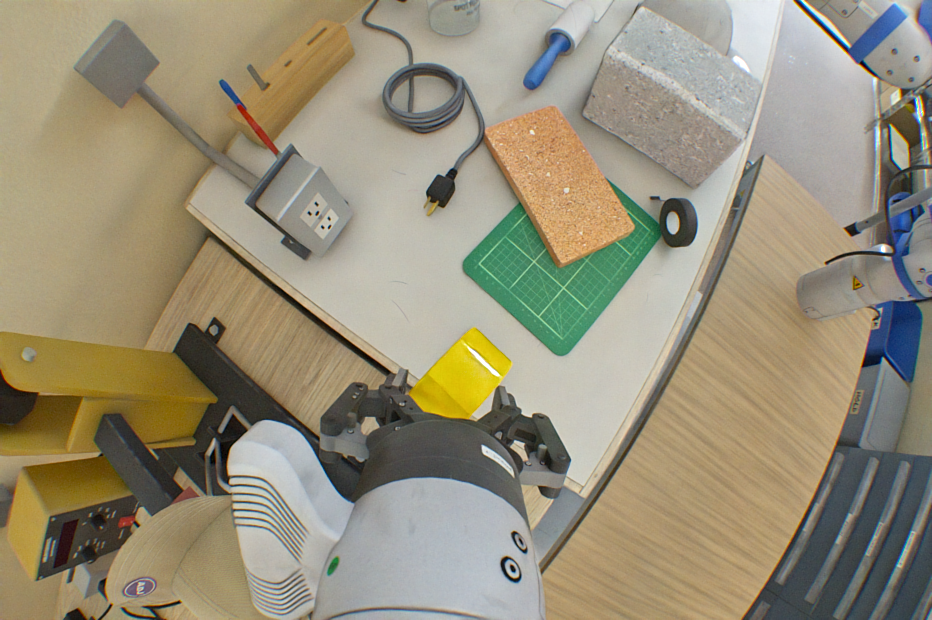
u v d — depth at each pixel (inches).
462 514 4.04
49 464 11.72
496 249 18.78
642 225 18.90
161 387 16.66
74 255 14.81
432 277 18.74
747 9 22.79
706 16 17.39
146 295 21.77
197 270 23.32
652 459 20.77
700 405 21.23
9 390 8.21
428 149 20.00
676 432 21.00
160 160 17.57
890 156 50.39
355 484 19.98
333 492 4.63
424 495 4.29
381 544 3.54
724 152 15.53
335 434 7.21
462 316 18.38
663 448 20.86
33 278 12.62
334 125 20.50
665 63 14.70
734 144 14.68
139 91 13.27
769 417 20.89
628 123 18.37
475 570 3.32
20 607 14.30
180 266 23.76
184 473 20.88
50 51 8.09
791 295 22.29
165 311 22.87
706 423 21.02
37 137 9.71
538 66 19.20
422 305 18.51
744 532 19.58
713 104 14.28
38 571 9.20
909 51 5.84
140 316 22.03
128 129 14.41
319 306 18.61
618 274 18.46
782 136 59.71
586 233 18.02
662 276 18.52
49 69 8.53
